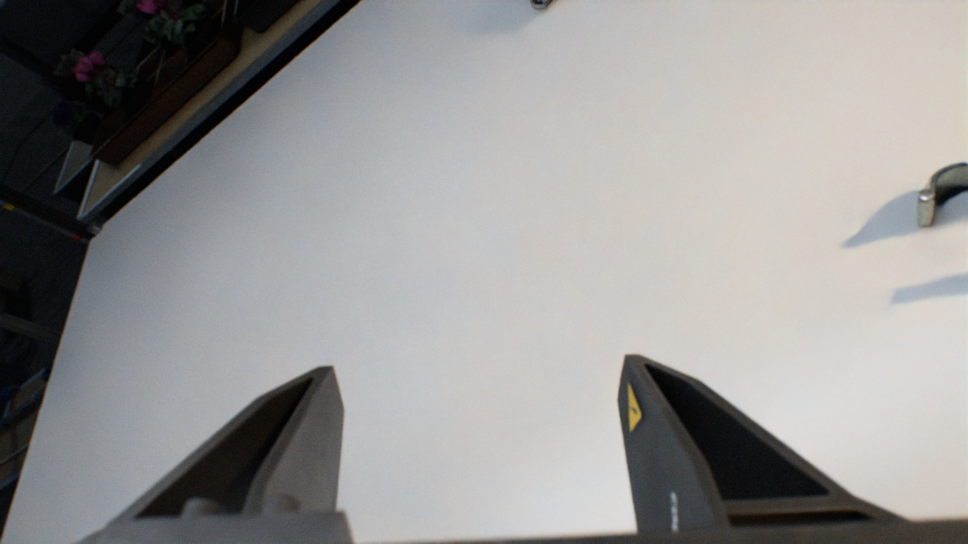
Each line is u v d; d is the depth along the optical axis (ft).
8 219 18.206
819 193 1.292
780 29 1.545
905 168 1.214
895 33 1.359
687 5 1.776
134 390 2.656
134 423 2.525
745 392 1.196
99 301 3.362
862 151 1.280
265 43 4.471
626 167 1.630
